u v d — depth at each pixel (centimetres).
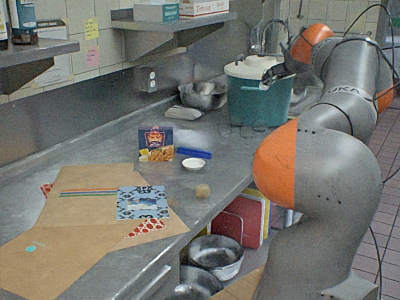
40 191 147.5
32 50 117.9
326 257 84.8
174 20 183.8
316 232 85.5
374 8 336.1
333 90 100.1
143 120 212.9
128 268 109.7
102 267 110.1
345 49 107.7
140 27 177.0
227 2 215.6
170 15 181.6
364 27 343.9
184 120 216.4
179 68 236.4
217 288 191.2
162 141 167.1
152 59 214.0
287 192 82.8
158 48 216.5
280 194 84.0
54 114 166.6
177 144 186.9
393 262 260.9
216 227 241.7
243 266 221.4
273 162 83.4
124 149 181.7
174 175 159.0
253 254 230.7
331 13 352.6
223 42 274.7
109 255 114.7
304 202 82.2
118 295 101.3
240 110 203.6
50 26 156.8
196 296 198.5
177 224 128.2
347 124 93.8
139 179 155.4
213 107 226.0
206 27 221.8
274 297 92.6
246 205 227.0
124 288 103.2
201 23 191.2
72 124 175.8
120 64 194.2
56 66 162.8
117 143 187.9
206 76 264.3
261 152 86.6
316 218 84.5
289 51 157.7
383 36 340.3
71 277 106.1
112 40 186.6
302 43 147.4
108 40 184.5
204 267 203.1
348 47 107.6
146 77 206.4
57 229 125.7
